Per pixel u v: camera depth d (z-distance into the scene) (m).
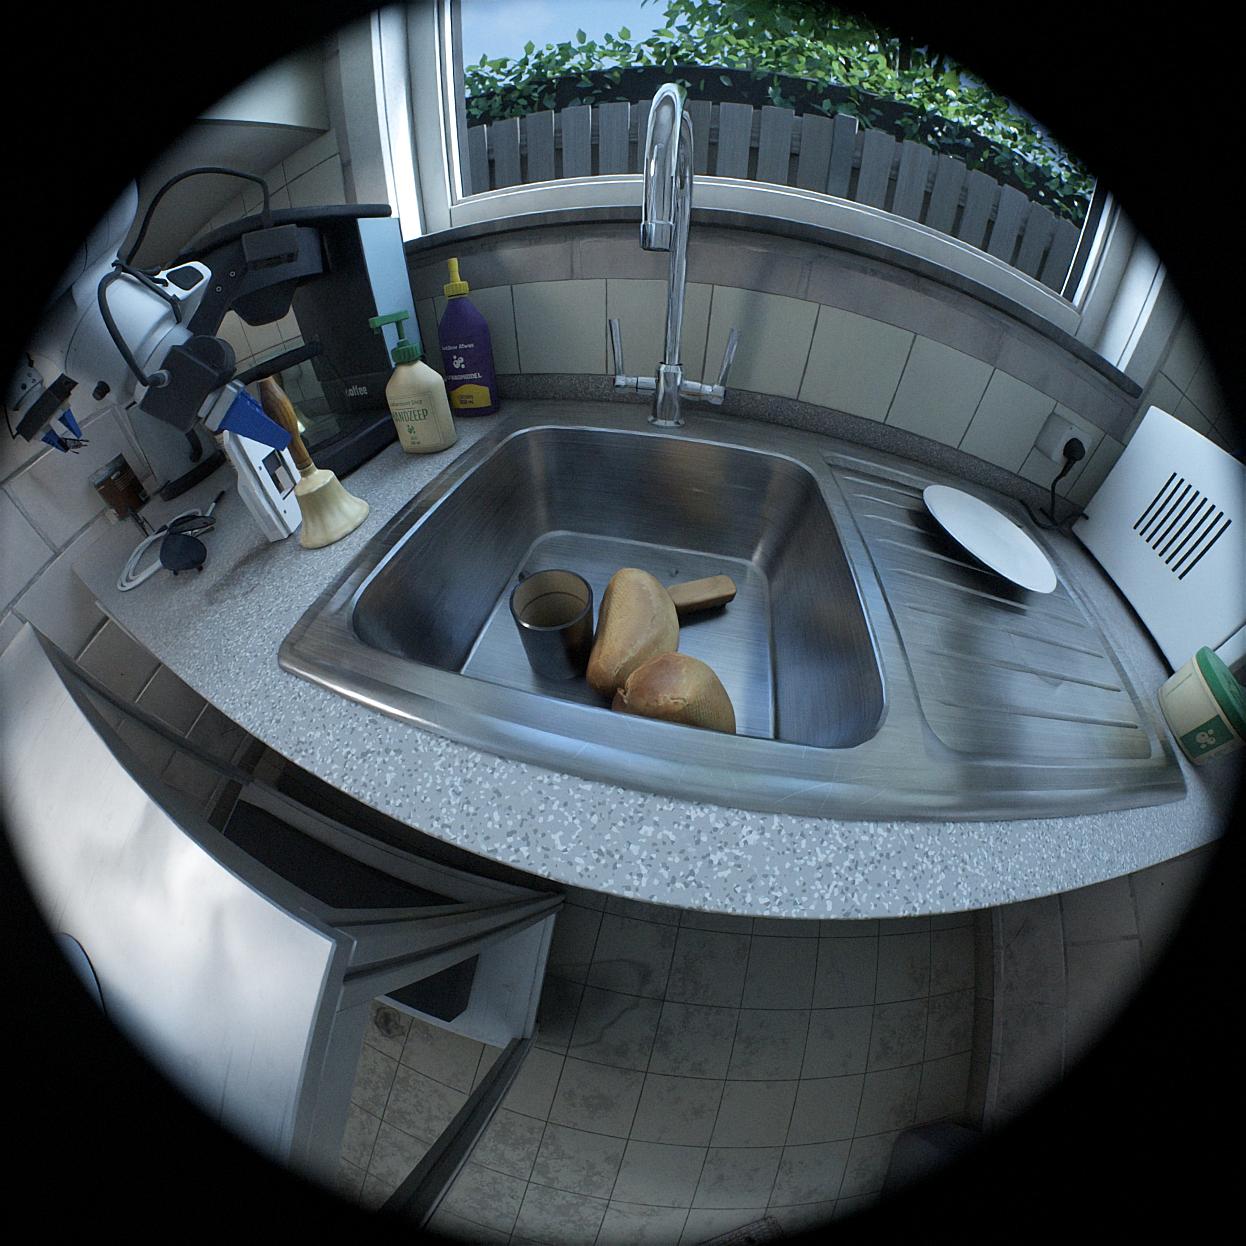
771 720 0.360
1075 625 0.234
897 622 0.236
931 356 0.344
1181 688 0.123
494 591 0.457
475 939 0.248
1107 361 0.194
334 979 0.088
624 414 0.477
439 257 0.391
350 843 0.708
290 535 0.304
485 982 0.538
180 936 0.071
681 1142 0.344
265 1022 0.062
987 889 0.108
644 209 0.159
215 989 0.062
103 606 0.393
